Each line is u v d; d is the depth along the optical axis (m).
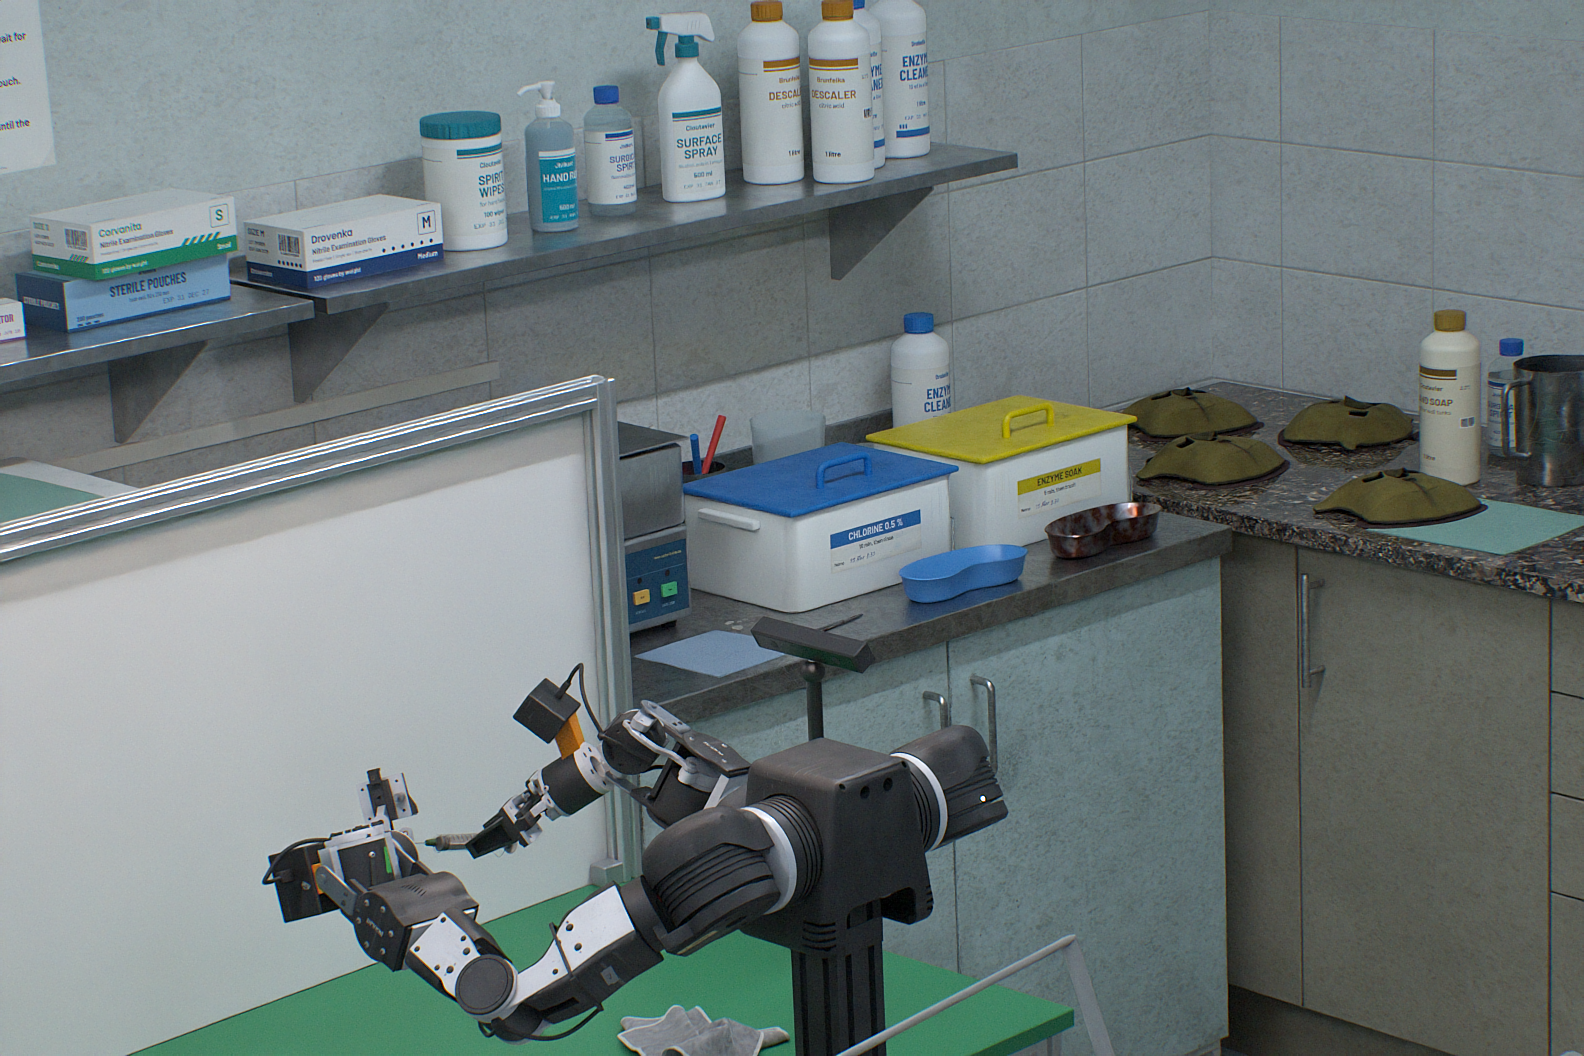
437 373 5.592
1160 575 5.756
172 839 4.536
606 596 4.914
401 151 5.500
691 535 5.582
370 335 5.508
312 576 4.618
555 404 4.808
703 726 5.198
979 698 5.543
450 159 5.355
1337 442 6.217
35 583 4.352
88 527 4.357
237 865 4.608
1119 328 6.531
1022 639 5.582
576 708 4.146
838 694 5.356
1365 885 5.906
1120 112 6.448
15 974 4.415
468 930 3.712
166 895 4.543
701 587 5.590
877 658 5.363
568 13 5.658
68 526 4.334
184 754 4.529
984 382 6.340
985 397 6.347
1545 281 6.180
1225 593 5.984
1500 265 6.235
